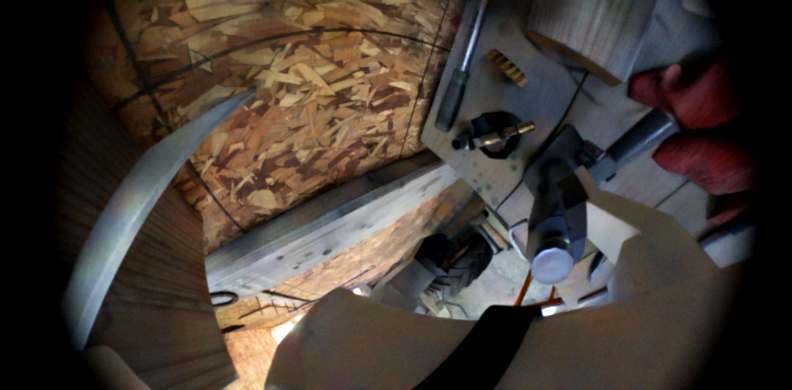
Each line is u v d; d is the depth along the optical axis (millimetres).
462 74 204
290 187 247
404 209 524
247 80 85
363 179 362
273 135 164
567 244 56
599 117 65
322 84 165
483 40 152
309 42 105
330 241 350
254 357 384
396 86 246
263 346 604
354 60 164
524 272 1054
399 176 390
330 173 298
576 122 102
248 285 213
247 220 203
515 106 180
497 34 127
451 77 242
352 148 292
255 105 115
